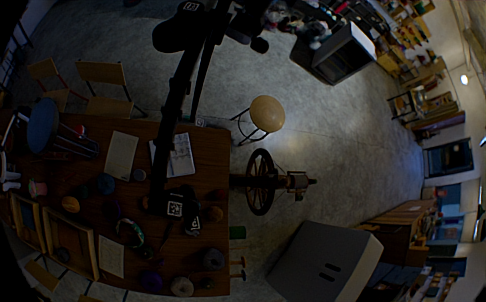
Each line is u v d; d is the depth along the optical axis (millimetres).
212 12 429
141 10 1457
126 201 605
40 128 181
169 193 394
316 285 993
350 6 2133
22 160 261
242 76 1831
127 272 503
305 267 1237
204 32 444
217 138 841
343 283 840
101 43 1198
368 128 2640
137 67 1379
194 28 425
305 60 2307
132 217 600
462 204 2249
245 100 1785
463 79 1959
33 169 324
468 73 2045
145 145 695
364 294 1268
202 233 718
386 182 2651
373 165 2517
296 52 2272
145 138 700
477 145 1977
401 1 1682
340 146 2224
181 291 544
